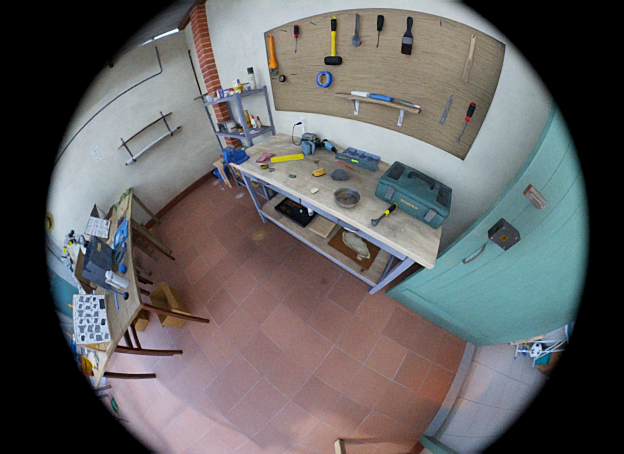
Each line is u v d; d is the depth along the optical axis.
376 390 0.819
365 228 0.650
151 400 0.494
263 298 1.298
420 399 0.702
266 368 0.950
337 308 1.238
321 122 1.033
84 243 0.617
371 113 0.765
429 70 0.394
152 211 1.809
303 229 1.431
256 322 1.172
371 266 1.196
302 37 0.535
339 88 0.743
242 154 1.028
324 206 0.728
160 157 1.561
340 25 0.397
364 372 0.918
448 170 0.711
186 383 0.759
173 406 0.560
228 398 0.758
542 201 0.153
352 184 0.815
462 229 0.872
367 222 0.657
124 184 1.206
